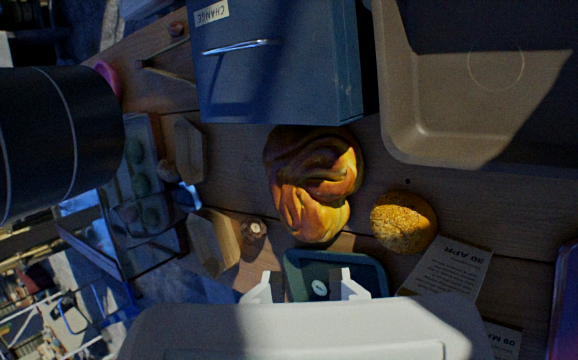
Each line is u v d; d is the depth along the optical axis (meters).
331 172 0.389
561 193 0.280
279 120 0.354
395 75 0.312
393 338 0.168
